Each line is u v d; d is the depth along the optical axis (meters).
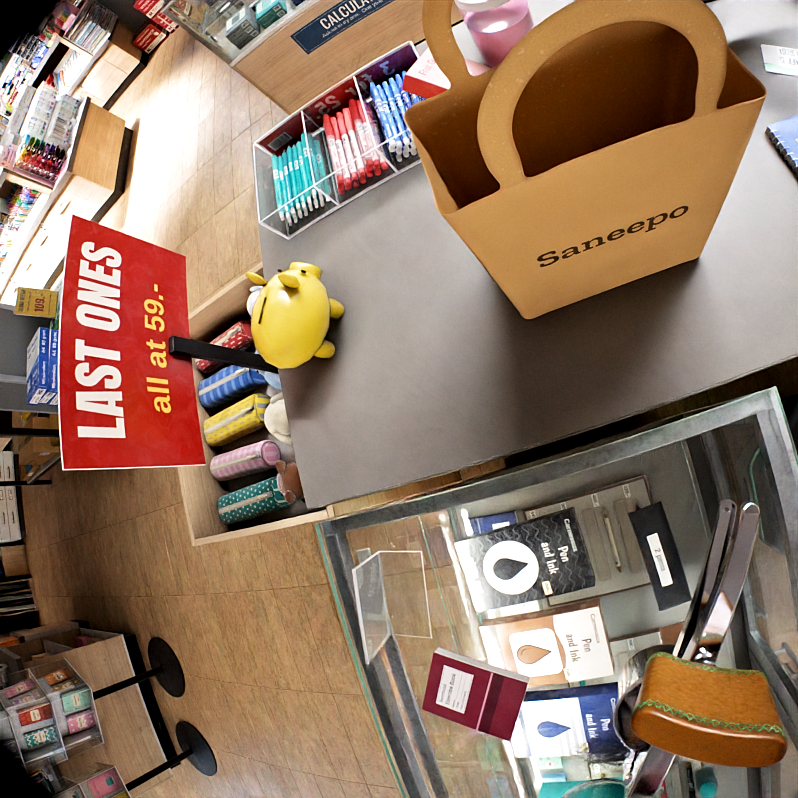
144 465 0.435
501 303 0.458
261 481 0.914
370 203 0.543
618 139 0.311
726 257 0.361
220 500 0.953
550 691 0.602
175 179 2.381
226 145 2.165
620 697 0.310
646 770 0.260
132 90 3.193
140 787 1.692
